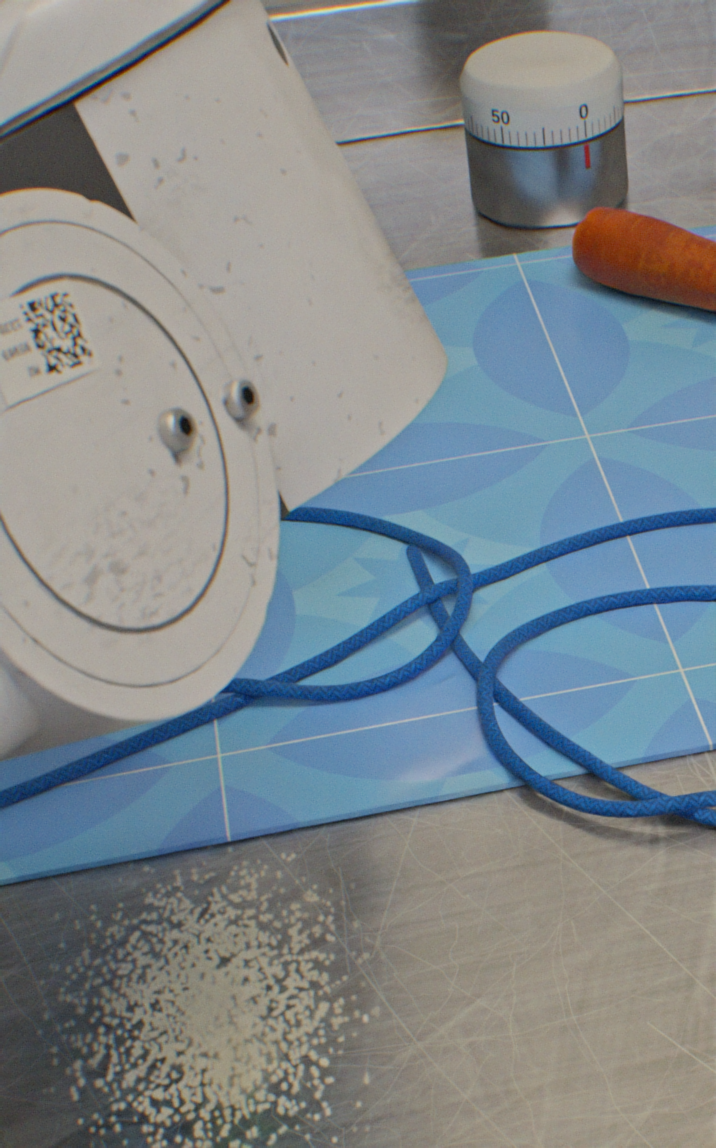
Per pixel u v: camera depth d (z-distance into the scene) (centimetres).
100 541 28.0
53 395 27.5
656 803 52.0
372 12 81.5
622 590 59.8
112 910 50.8
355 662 57.6
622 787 53.1
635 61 85.8
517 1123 45.4
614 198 78.4
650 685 56.4
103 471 28.2
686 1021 47.6
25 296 27.2
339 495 64.0
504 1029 47.5
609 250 71.6
